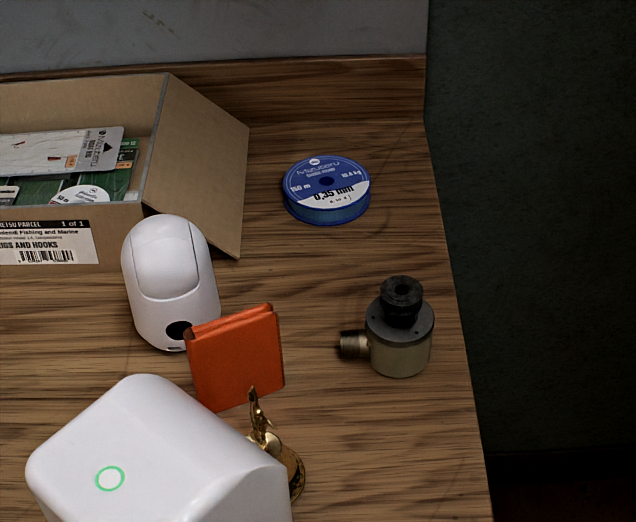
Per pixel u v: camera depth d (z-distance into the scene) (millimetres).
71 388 698
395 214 841
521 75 941
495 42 911
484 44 913
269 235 825
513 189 1062
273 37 891
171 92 865
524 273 1171
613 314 1236
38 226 750
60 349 729
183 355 720
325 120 960
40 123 926
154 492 399
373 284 773
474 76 942
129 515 390
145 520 388
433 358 709
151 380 464
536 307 1222
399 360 677
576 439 1475
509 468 1528
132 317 753
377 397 682
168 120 832
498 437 1463
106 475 406
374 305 689
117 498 397
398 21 878
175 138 824
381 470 634
